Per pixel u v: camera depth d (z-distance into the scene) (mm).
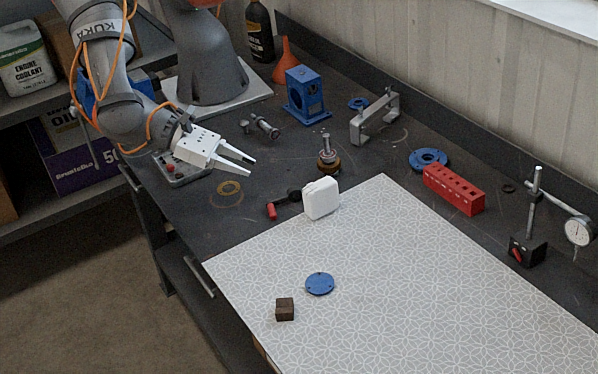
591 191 1385
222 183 1718
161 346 2400
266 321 1325
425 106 1785
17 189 2739
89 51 1467
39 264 2841
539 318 1253
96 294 2654
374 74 1945
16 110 2305
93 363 2374
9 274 2812
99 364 2367
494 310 1281
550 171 1467
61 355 2421
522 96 1511
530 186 1304
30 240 2980
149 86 1997
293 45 2328
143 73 2003
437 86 1776
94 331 2496
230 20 2832
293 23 2267
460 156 1693
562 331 1223
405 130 1818
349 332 1279
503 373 1166
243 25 2778
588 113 1364
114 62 1420
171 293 2598
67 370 2362
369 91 2010
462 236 1455
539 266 1360
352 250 1460
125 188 2700
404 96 1854
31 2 3176
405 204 1565
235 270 1453
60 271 2789
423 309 1303
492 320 1262
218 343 2065
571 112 1401
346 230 1515
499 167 1617
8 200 2510
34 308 2631
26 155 2946
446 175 1558
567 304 1273
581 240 1189
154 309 2551
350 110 1935
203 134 1545
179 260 2393
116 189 2679
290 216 1581
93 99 1921
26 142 3037
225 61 1995
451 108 1762
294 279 1410
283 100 2027
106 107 1433
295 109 1940
